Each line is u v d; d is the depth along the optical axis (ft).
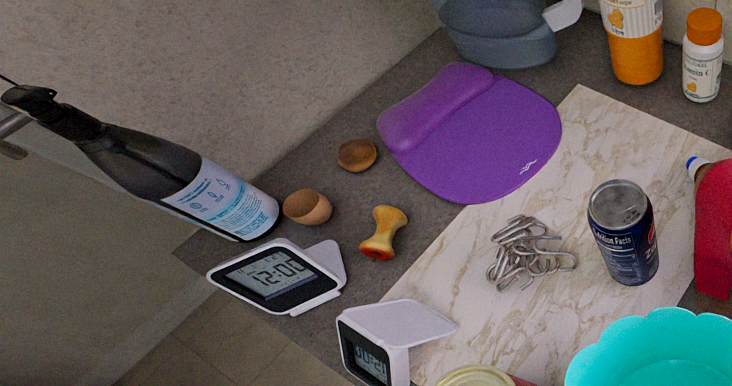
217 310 4.521
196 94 1.377
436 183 1.545
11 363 3.557
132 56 1.223
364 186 1.566
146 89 1.276
